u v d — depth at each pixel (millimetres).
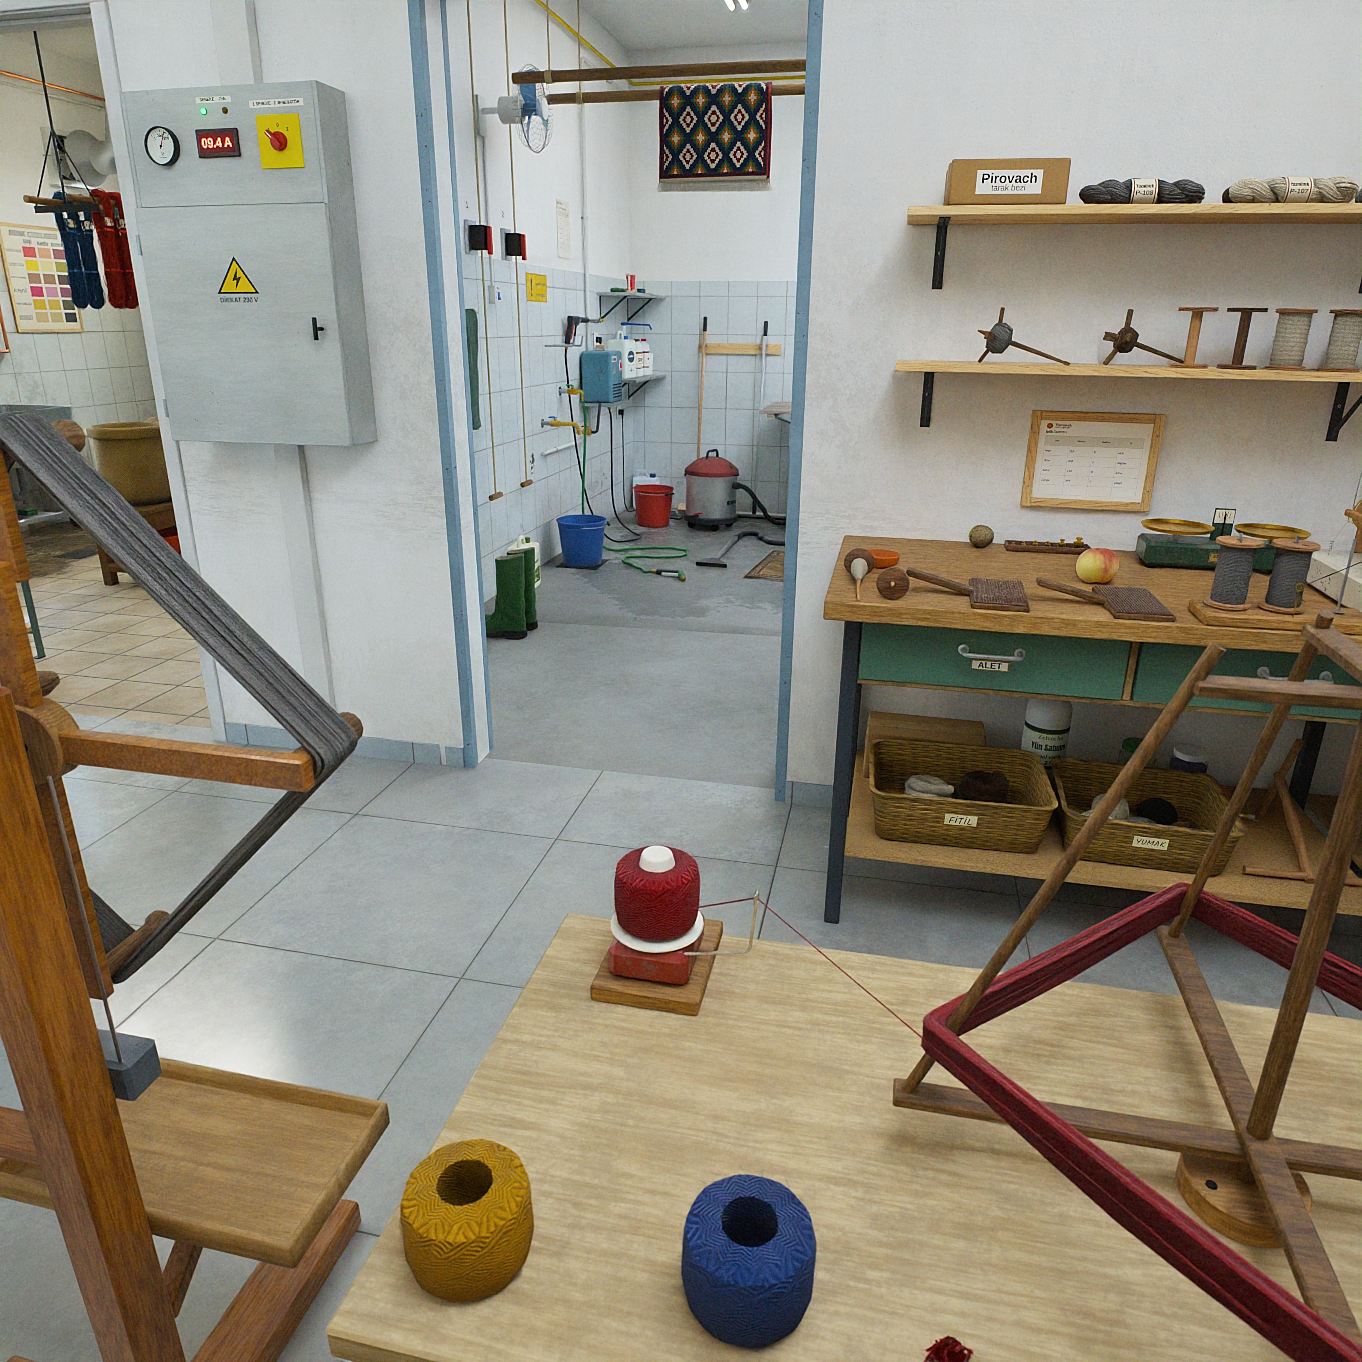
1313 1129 875
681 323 6630
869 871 2438
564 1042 978
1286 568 1732
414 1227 698
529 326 4904
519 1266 729
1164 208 1915
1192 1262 625
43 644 4080
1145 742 690
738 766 3012
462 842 2557
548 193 5023
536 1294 721
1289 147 2009
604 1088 920
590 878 2397
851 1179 823
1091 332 2210
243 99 2321
